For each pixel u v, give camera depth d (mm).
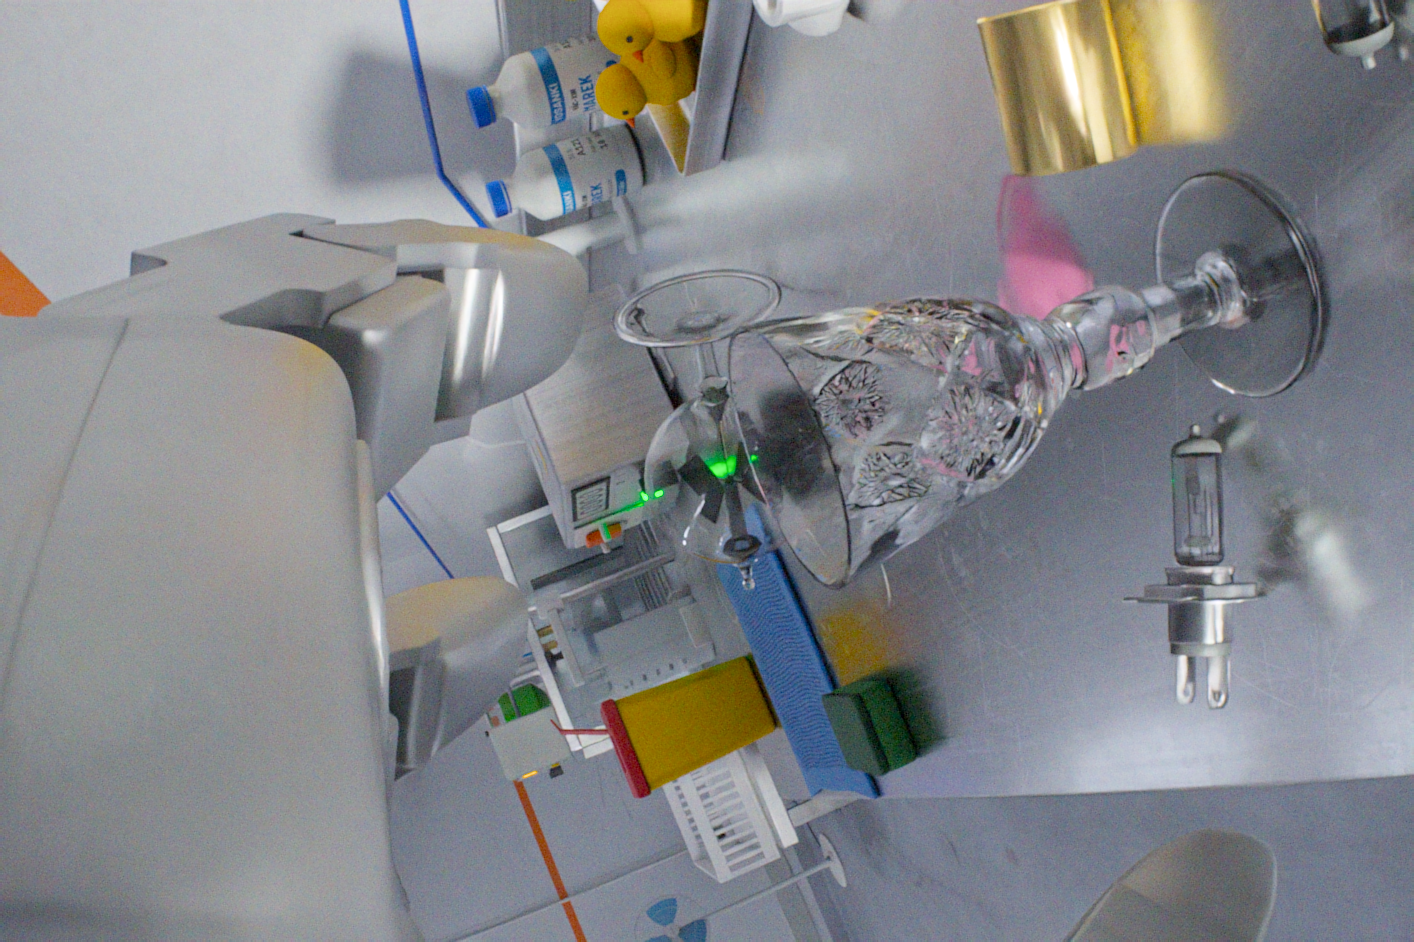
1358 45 200
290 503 54
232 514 51
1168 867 90
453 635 157
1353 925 1539
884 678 776
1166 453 357
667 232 910
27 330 61
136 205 962
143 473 51
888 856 4524
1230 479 327
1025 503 475
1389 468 255
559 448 1098
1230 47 256
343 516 58
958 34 381
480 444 2014
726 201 727
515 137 1010
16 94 756
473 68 1004
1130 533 398
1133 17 287
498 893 5950
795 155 581
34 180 858
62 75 764
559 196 891
